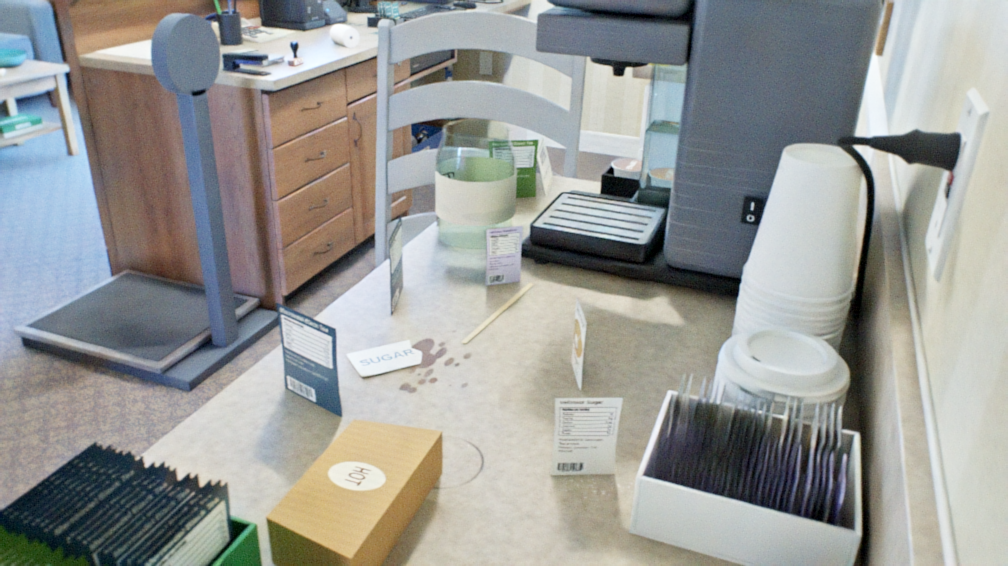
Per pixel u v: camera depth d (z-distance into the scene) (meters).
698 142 0.765
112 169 2.616
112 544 0.396
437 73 4.467
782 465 0.509
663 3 0.729
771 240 0.663
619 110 4.184
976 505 0.361
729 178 0.769
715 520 0.496
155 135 2.494
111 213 2.699
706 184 0.779
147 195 2.607
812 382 0.579
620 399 0.547
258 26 2.876
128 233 2.708
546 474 0.573
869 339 0.674
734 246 0.794
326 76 2.547
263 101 2.301
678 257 0.819
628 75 4.095
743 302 0.701
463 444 0.601
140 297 2.568
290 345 0.631
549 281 0.850
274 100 2.322
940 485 0.416
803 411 0.578
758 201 0.761
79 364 2.329
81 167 3.858
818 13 0.685
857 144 0.558
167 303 2.538
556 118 1.674
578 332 0.665
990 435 0.361
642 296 0.826
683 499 0.498
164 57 1.943
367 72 2.775
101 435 2.041
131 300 2.549
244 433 0.605
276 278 2.551
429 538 0.514
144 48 2.595
